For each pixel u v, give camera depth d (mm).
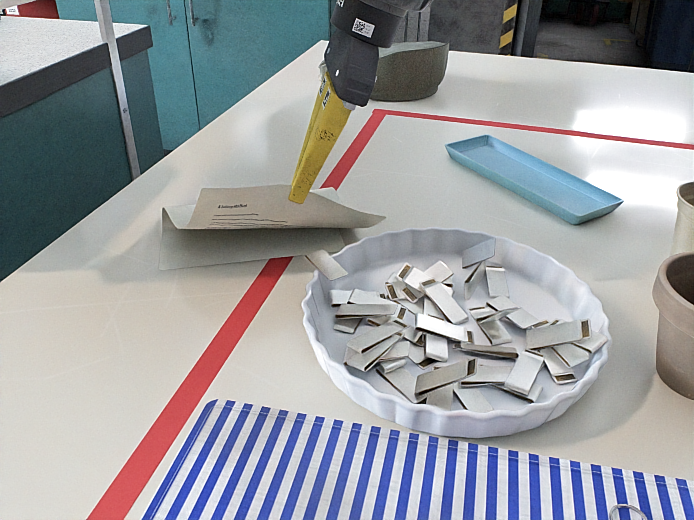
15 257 864
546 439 471
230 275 654
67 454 452
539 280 634
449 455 453
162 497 419
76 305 605
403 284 611
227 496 420
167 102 2516
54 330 572
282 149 945
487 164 896
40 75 851
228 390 511
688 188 673
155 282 641
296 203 646
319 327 570
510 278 643
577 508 416
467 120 1065
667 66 3661
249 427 473
